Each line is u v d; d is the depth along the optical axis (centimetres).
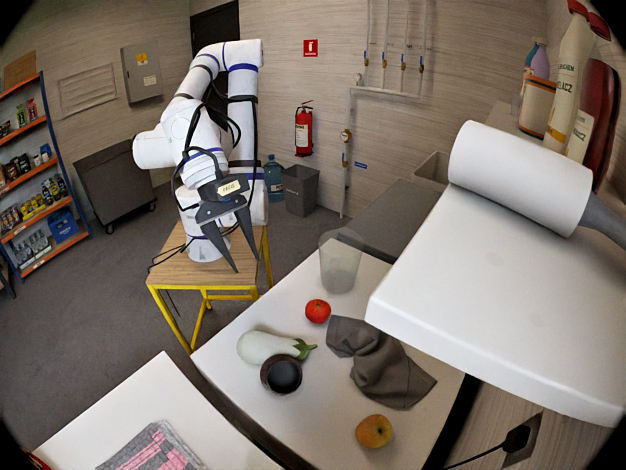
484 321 9.7
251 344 54.0
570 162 12.2
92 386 115.6
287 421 47.2
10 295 150.3
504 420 33.5
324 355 60.0
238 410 57.6
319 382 54.5
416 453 40.2
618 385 5.2
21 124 137.8
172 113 45.8
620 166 22.4
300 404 50.3
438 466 47.6
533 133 38.6
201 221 49.7
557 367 7.3
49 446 28.9
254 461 40.0
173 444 40.0
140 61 228.1
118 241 230.5
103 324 153.7
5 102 124.0
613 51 17.1
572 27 17.2
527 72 64.1
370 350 57.3
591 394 5.7
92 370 124.2
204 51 84.9
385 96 183.0
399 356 57.1
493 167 15.3
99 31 180.0
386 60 162.7
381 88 175.1
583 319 8.8
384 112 190.1
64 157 211.2
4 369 96.6
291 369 54.8
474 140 16.0
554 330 8.7
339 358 59.3
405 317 10.3
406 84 168.7
